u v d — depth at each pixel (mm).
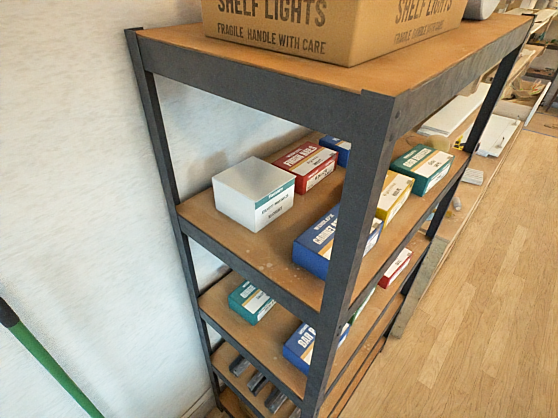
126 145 666
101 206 682
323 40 393
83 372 846
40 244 618
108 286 788
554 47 4525
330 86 345
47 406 802
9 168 527
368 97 316
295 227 751
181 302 1044
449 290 2210
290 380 857
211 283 1131
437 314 2057
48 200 595
